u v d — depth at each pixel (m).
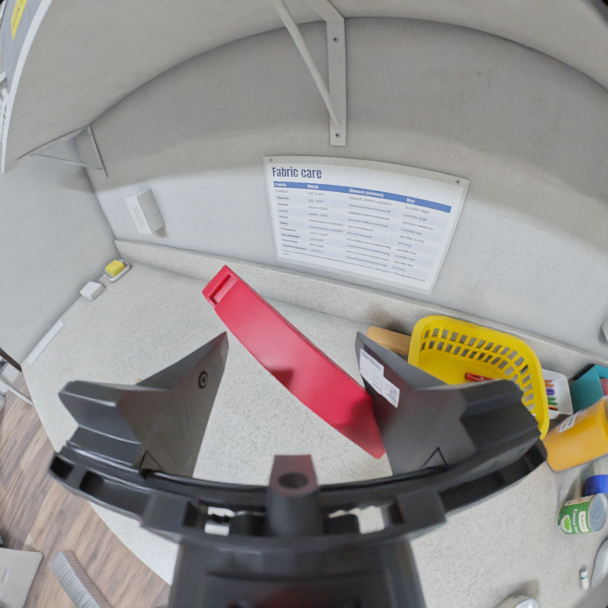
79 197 0.530
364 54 0.172
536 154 0.160
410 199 0.287
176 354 0.454
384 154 0.262
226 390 0.396
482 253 0.291
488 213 0.248
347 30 0.153
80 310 0.578
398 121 0.222
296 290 0.498
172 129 0.334
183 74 0.244
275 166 0.330
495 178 0.212
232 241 0.498
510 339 0.321
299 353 0.107
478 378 0.355
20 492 0.553
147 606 0.364
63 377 0.399
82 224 0.577
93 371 0.418
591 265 0.188
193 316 0.530
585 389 0.239
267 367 0.108
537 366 0.274
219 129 0.313
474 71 0.134
